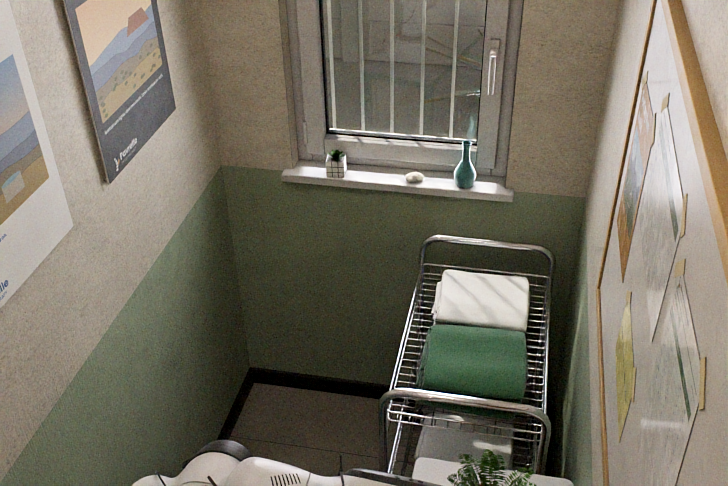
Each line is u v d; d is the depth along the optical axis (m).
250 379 3.312
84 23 1.829
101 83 1.924
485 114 2.524
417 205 2.716
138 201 2.201
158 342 2.423
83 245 1.946
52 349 1.863
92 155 1.945
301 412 3.228
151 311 2.353
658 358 1.040
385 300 2.985
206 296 2.767
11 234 1.644
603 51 2.297
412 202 2.713
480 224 2.711
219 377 2.983
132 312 2.235
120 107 2.024
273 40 2.474
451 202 2.683
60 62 1.778
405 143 2.653
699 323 0.850
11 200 1.633
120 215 2.110
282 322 3.152
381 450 2.220
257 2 2.414
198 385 2.783
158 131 2.277
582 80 2.357
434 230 2.761
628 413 1.237
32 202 1.702
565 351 2.730
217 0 2.436
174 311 2.515
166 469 2.590
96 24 1.878
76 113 1.859
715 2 1.015
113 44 1.961
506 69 2.450
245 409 3.247
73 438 1.999
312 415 3.215
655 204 1.182
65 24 1.783
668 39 1.241
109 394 2.156
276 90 2.571
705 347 0.815
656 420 1.014
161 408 2.498
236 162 2.760
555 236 2.681
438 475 1.986
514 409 2.031
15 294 1.703
